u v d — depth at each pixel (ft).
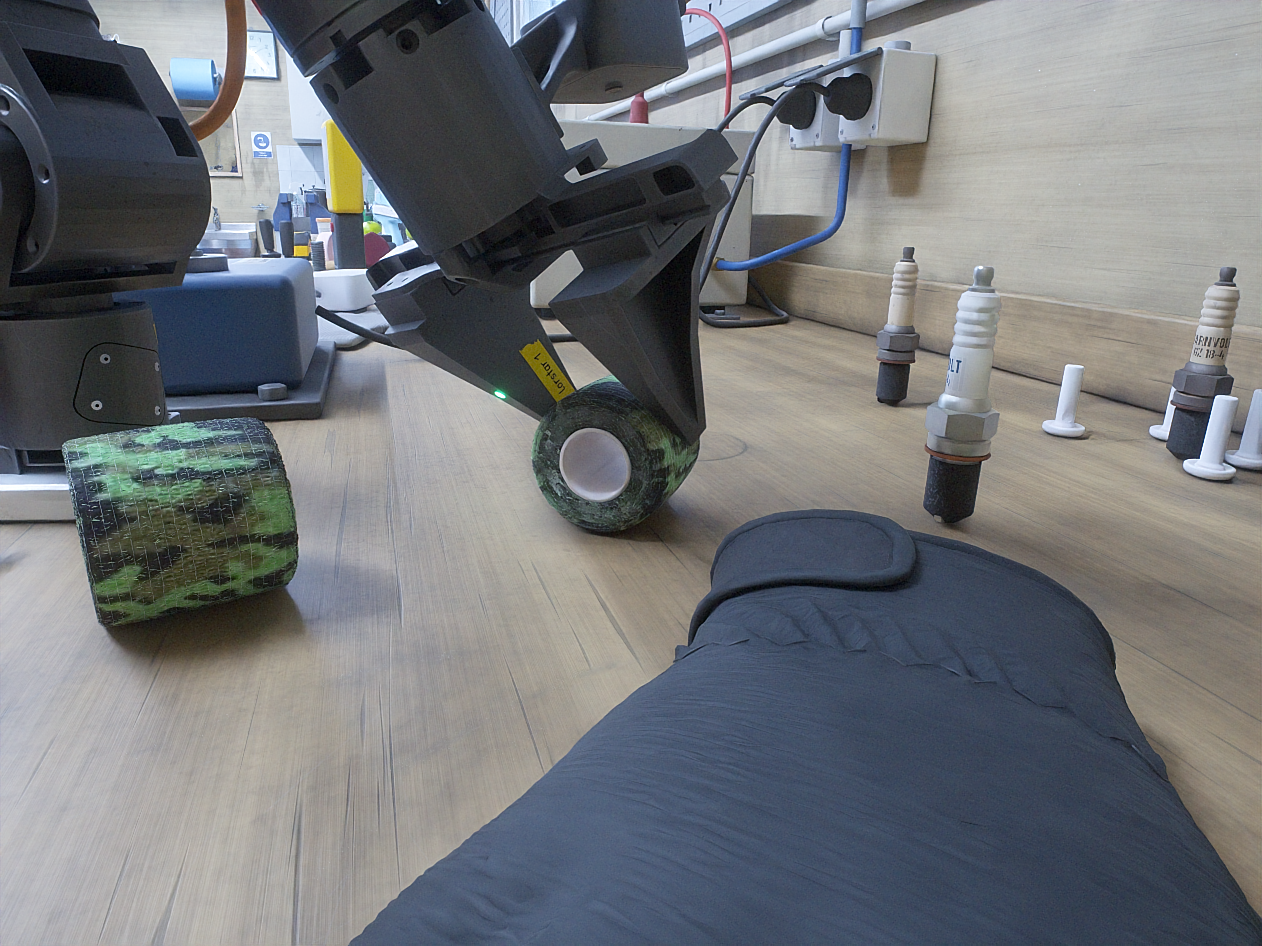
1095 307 1.746
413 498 1.030
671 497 1.057
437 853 0.460
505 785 0.517
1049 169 1.951
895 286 1.540
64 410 0.916
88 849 0.450
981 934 0.231
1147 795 0.334
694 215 0.674
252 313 1.393
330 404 1.513
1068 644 0.471
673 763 0.318
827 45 2.842
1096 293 1.852
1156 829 0.307
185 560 0.651
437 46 0.688
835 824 0.274
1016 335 1.975
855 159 2.740
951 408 0.929
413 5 0.704
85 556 0.609
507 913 0.277
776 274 3.144
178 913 0.411
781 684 0.386
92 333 0.914
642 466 0.876
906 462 1.235
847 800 0.288
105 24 15.297
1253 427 1.230
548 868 0.283
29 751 0.530
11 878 0.426
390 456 1.203
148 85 0.920
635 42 0.863
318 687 0.618
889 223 2.590
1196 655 0.690
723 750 0.326
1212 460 1.181
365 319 2.427
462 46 0.701
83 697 0.593
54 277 0.900
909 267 1.516
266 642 0.679
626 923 0.244
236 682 0.620
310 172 17.250
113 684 0.611
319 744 0.551
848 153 2.575
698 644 0.500
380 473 1.124
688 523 0.969
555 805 0.310
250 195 17.061
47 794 0.491
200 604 0.696
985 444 0.932
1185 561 0.888
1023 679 0.413
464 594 0.776
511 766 0.536
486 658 0.666
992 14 2.079
